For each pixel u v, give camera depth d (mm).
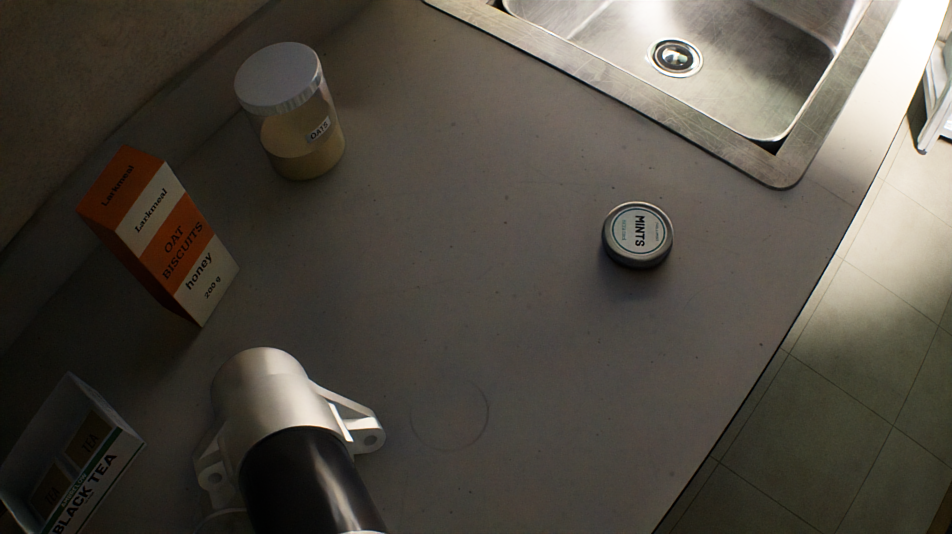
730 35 996
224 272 655
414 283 657
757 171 684
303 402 509
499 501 557
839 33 952
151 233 540
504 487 562
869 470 1386
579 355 611
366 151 735
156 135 697
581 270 650
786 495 1385
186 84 693
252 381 520
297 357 630
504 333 626
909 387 1463
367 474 575
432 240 677
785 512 1368
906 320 1543
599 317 626
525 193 694
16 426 612
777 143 712
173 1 637
